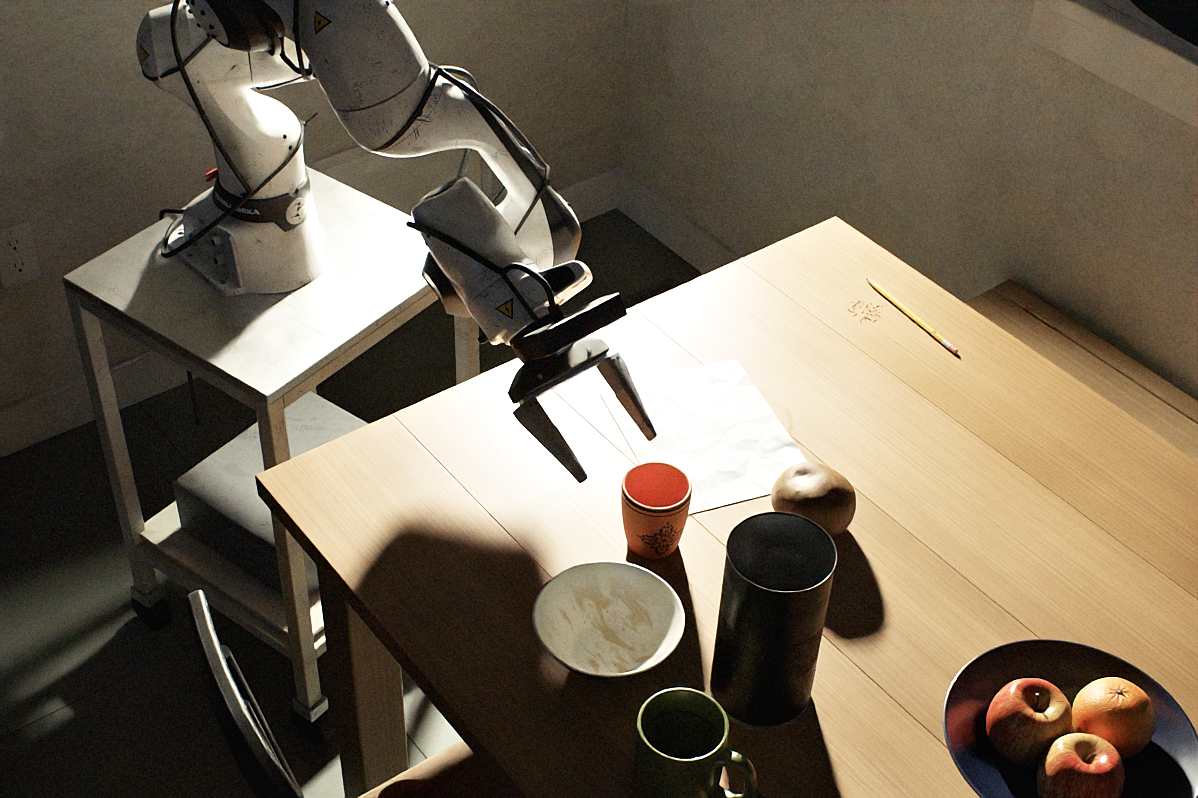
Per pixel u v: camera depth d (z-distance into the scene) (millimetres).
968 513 1769
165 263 2143
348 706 1983
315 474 1784
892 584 1685
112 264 2138
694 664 1595
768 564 1525
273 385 1961
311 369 1997
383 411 2990
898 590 1679
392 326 2105
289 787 1334
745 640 1463
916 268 2817
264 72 1906
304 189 2053
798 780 1493
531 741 1518
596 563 1607
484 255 1673
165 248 2117
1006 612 1660
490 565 1688
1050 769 1432
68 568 2668
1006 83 2482
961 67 2546
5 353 2757
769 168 3045
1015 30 2427
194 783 2354
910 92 2660
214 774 2367
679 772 1401
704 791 1432
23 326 2749
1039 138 2471
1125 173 2363
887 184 2793
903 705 1564
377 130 1619
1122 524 1764
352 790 2123
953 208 2684
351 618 1853
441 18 2940
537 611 1559
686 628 1630
